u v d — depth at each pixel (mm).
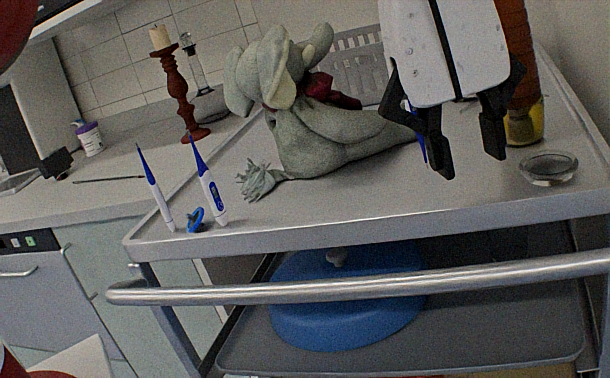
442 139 418
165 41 1083
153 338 1134
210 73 1425
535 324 620
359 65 1127
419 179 577
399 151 669
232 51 701
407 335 689
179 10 1356
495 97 415
